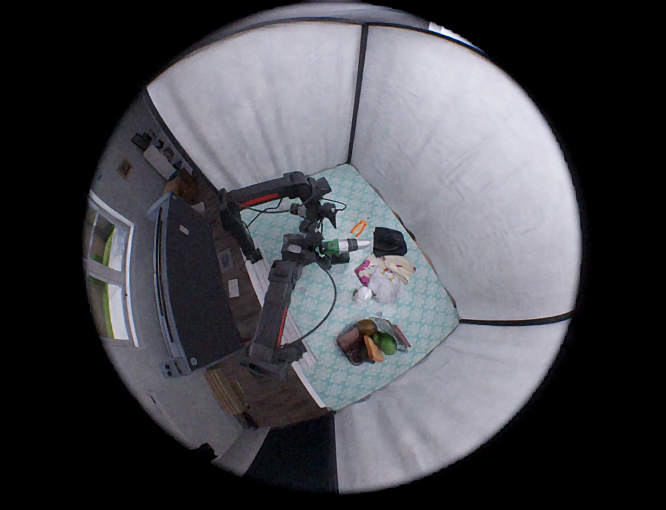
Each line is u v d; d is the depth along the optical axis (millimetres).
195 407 661
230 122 443
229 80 280
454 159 406
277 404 1140
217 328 1110
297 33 194
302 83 431
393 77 363
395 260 732
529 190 195
